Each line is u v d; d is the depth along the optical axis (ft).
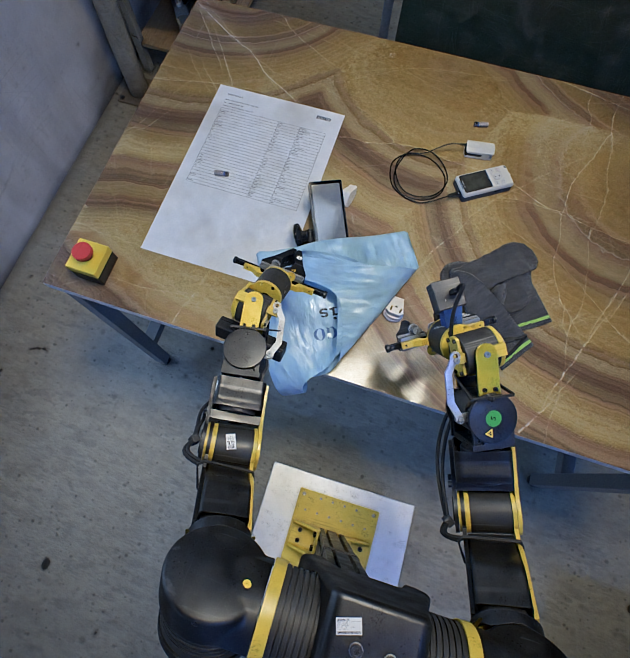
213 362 5.701
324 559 1.741
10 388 5.622
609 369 3.004
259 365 2.217
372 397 5.547
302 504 3.705
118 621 4.827
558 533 5.052
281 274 2.595
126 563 5.001
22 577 4.966
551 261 3.251
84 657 4.728
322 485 3.780
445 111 3.674
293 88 3.761
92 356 5.740
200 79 3.802
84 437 5.429
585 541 5.024
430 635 1.307
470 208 3.392
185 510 5.167
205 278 3.236
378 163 3.522
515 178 3.470
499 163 3.514
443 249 3.288
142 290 3.212
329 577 1.451
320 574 1.507
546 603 4.841
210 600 1.353
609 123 3.623
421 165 3.513
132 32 6.508
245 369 2.196
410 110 3.679
